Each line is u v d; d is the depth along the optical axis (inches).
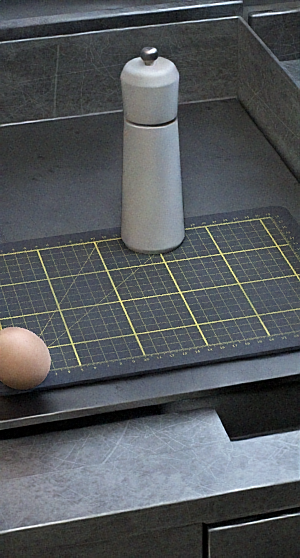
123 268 47.60
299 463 38.96
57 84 57.28
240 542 39.06
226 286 46.54
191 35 57.64
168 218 47.74
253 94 57.28
